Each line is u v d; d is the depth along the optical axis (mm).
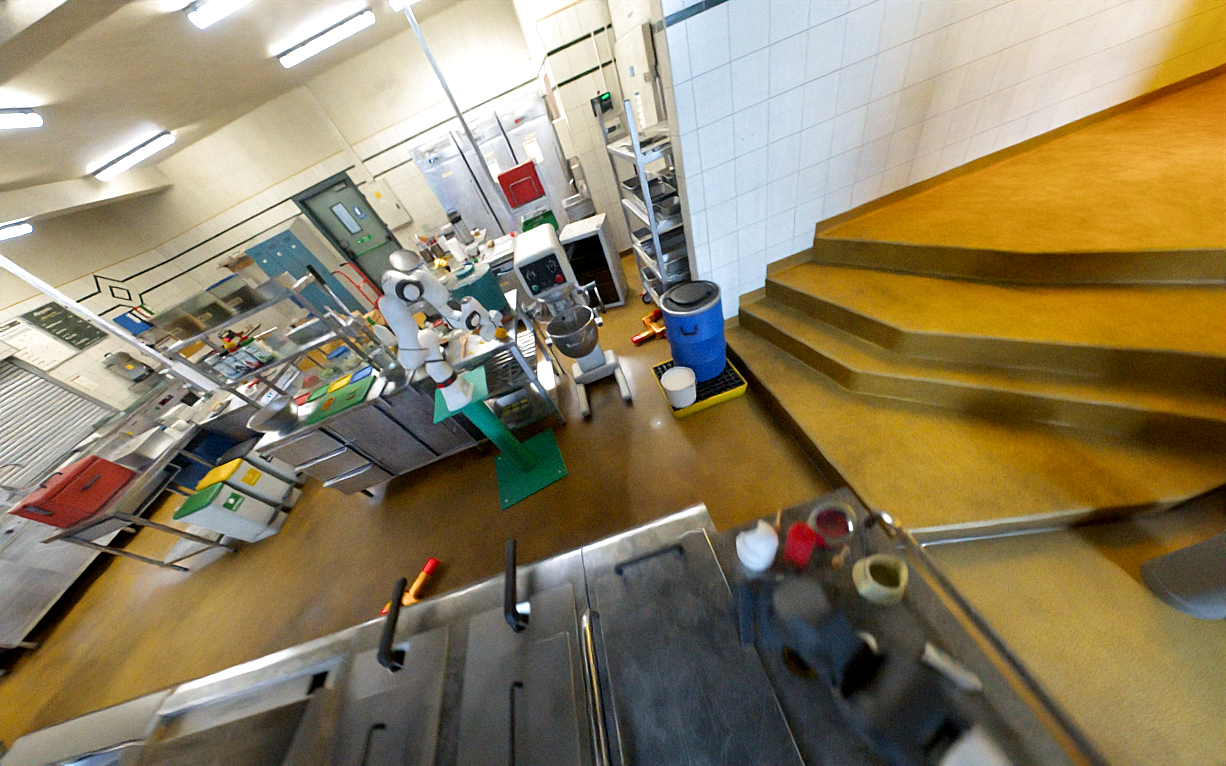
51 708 2360
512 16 4584
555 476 2324
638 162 1890
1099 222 1493
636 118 3154
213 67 3119
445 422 2408
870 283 1947
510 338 2030
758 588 449
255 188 5252
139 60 2506
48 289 2357
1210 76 1948
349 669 944
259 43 3109
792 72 1575
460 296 2179
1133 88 1921
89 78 2411
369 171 5416
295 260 5580
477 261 3631
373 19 3486
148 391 4641
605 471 2231
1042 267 1523
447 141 4738
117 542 3768
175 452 2759
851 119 1763
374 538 2492
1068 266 1475
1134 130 1881
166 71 2813
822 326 2054
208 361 1990
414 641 934
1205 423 1140
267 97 4456
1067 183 1751
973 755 251
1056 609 1157
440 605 991
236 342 5666
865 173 1977
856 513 804
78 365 4204
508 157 5011
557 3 2873
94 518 2265
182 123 3945
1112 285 1426
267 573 2605
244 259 5864
